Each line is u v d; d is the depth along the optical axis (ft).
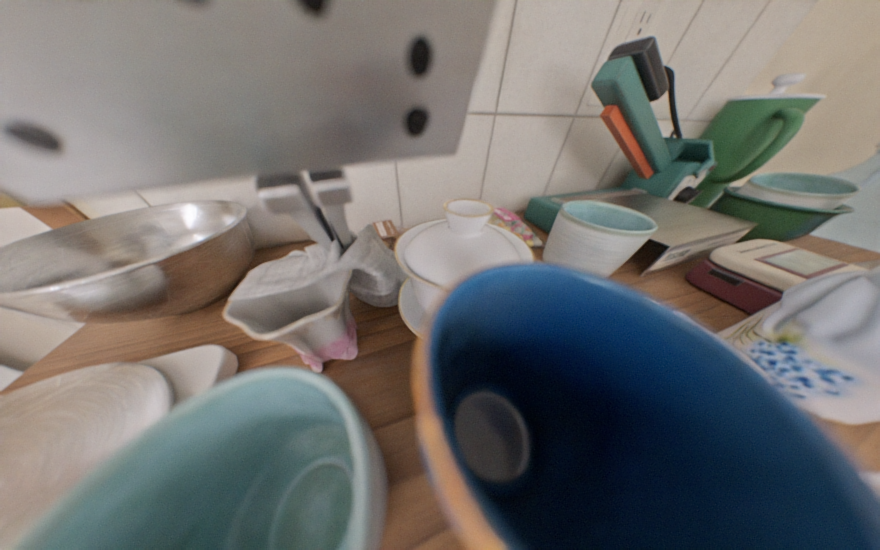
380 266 0.448
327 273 0.370
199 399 0.211
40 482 0.258
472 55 0.177
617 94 0.673
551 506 0.226
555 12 0.672
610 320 0.213
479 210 0.407
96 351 0.500
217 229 0.743
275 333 0.286
